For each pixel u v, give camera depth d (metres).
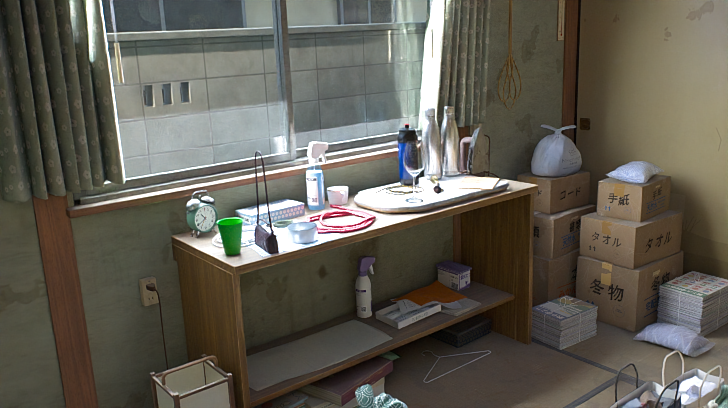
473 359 2.982
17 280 2.120
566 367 2.878
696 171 3.311
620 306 3.193
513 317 3.130
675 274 3.331
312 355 2.592
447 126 2.934
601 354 2.977
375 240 3.023
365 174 2.925
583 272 3.317
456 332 3.086
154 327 2.432
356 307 2.935
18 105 2.015
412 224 2.481
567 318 3.021
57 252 2.170
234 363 2.173
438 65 2.981
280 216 2.518
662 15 3.302
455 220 3.310
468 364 2.940
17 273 2.117
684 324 3.127
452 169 2.965
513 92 3.440
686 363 2.868
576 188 3.409
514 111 3.469
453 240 3.336
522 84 3.474
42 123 2.024
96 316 2.295
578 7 3.643
